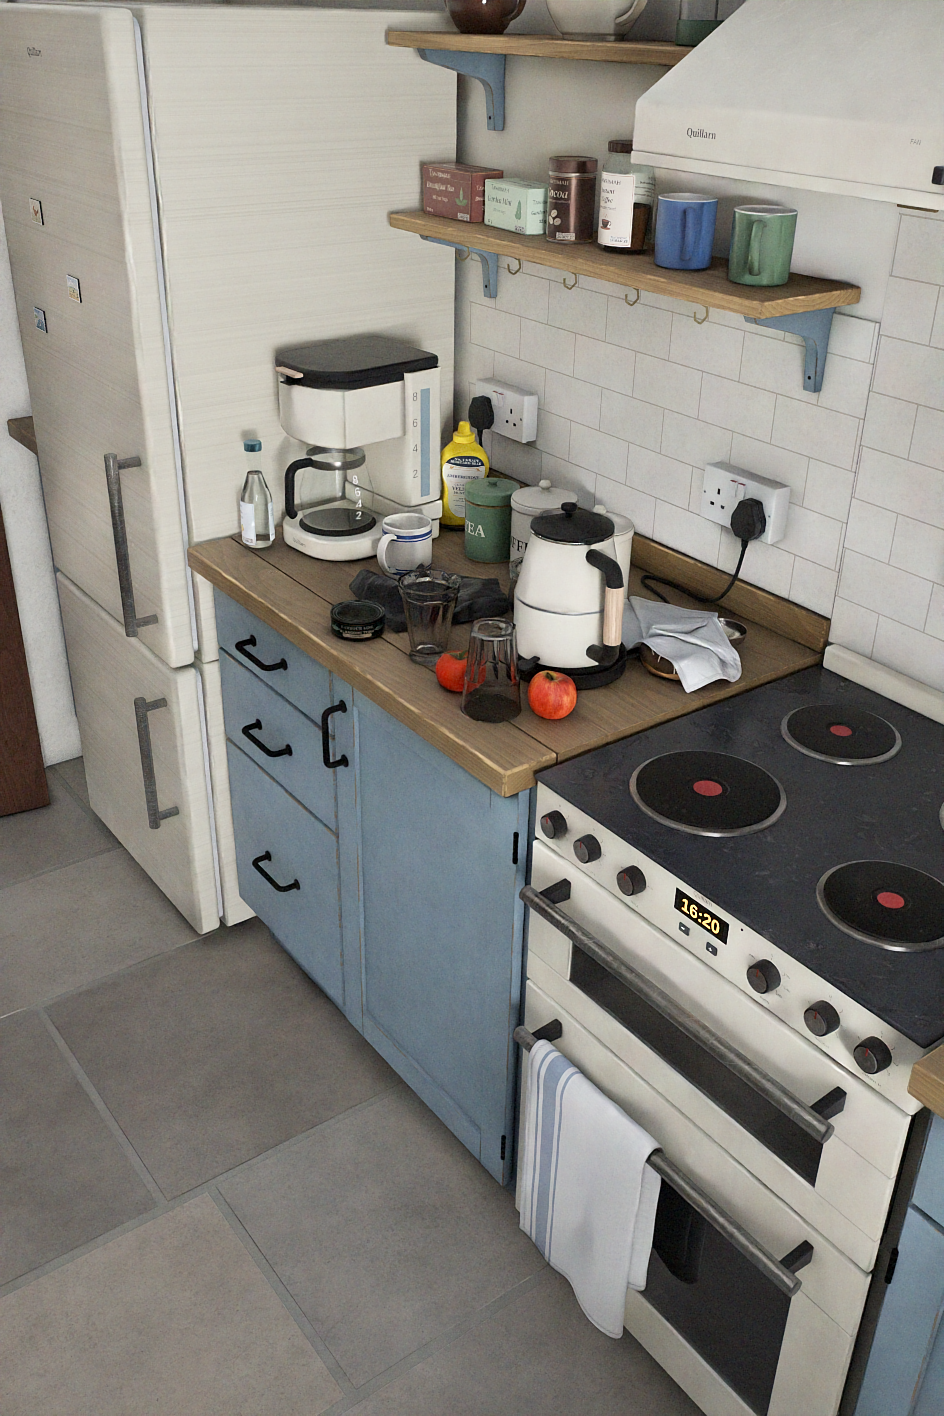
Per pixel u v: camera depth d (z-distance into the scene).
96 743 2.958
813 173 1.193
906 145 1.110
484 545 2.258
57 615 3.248
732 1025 1.486
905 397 1.747
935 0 1.215
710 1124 1.574
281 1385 1.901
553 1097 1.722
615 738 1.764
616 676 1.887
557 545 1.791
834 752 1.721
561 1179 1.765
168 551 2.325
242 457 2.339
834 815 1.602
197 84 2.028
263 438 2.349
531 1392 1.899
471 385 2.534
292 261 2.244
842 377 1.821
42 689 3.305
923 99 1.121
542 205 2.078
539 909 1.641
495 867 1.811
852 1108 1.361
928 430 1.732
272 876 2.507
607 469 2.277
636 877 1.544
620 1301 1.723
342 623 1.975
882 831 1.573
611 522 1.837
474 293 2.446
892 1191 1.361
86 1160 2.258
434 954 2.058
